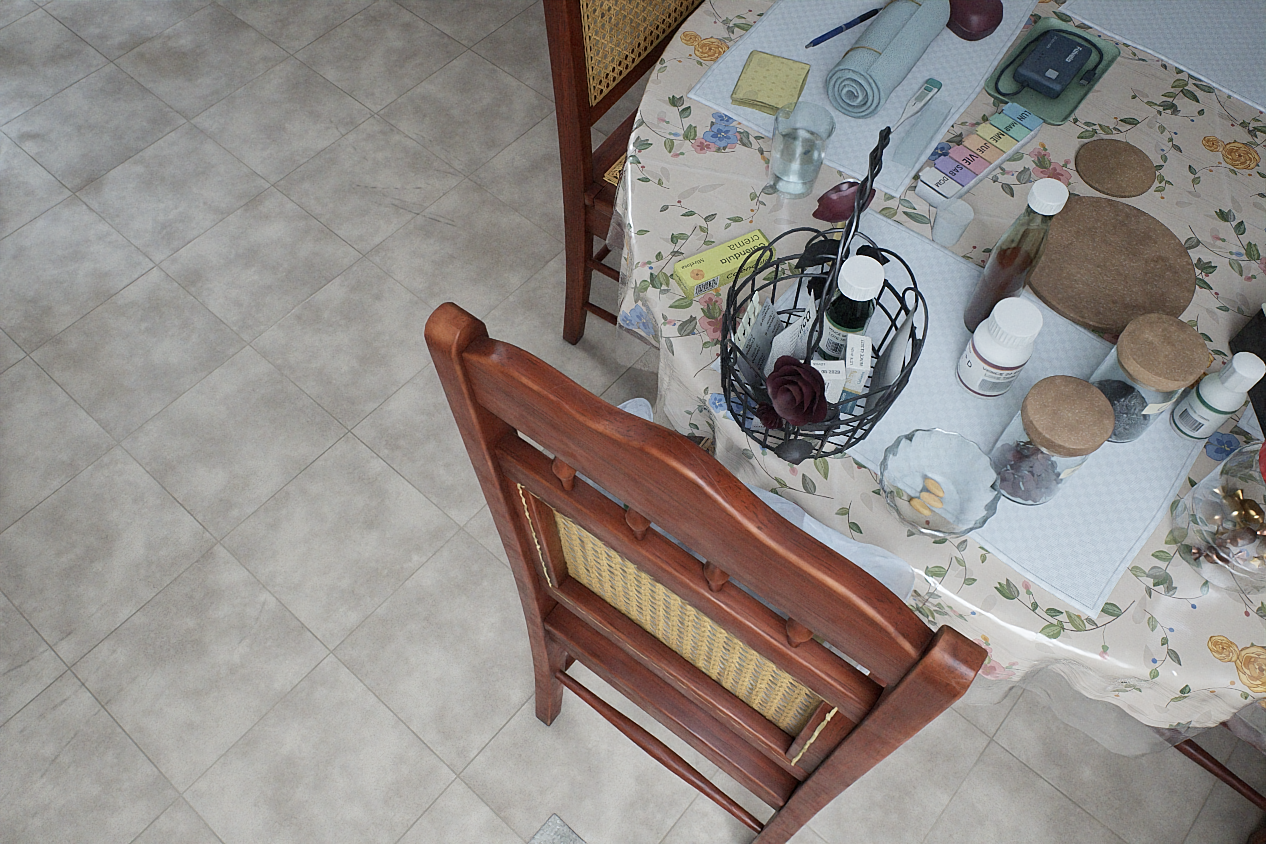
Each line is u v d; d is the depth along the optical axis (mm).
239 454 1847
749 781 1142
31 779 1550
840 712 754
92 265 2070
